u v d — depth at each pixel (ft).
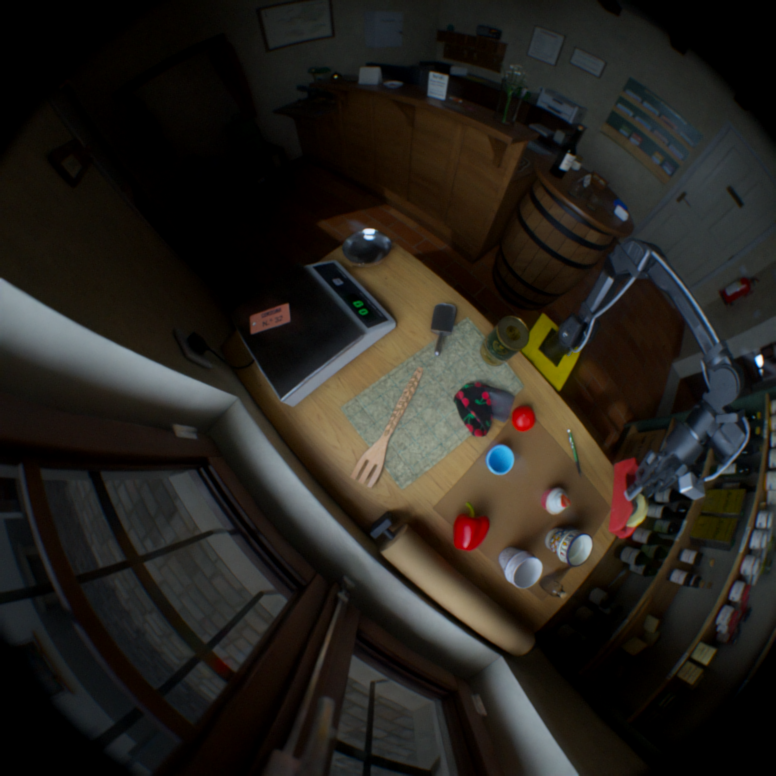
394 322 2.026
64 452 0.402
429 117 2.940
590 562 1.708
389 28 2.494
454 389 2.035
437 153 3.598
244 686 0.378
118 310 0.772
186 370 1.196
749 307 2.040
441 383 2.044
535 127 4.584
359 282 2.249
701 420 0.715
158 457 0.933
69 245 0.442
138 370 0.839
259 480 1.603
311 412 2.001
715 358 0.596
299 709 0.379
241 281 3.871
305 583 1.197
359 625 1.163
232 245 5.765
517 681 0.962
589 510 1.824
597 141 3.947
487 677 1.160
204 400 1.420
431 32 3.069
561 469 1.911
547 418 2.005
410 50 3.811
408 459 1.921
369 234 2.264
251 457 1.634
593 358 5.150
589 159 4.738
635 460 1.182
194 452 1.235
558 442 1.961
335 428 1.978
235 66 1.982
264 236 5.795
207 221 5.487
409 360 2.081
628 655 1.114
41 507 0.219
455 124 2.766
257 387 2.039
